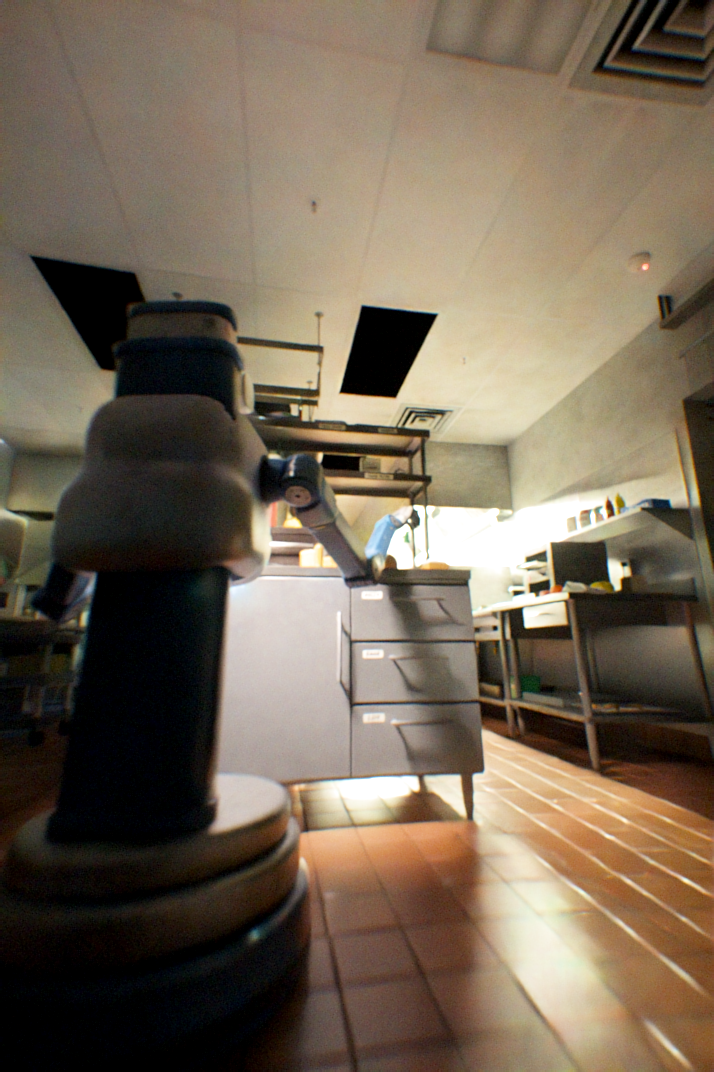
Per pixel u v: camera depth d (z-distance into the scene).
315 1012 0.923
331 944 1.113
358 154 2.292
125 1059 0.769
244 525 1.027
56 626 4.000
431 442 5.239
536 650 4.690
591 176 2.434
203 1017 0.815
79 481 1.039
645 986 1.005
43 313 3.324
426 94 2.079
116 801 0.937
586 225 2.689
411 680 1.863
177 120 2.171
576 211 2.606
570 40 1.944
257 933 0.902
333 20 1.863
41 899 0.874
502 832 1.733
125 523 0.998
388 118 2.156
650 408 3.426
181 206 2.543
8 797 2.380
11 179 2.451
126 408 1.084
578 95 2.108
